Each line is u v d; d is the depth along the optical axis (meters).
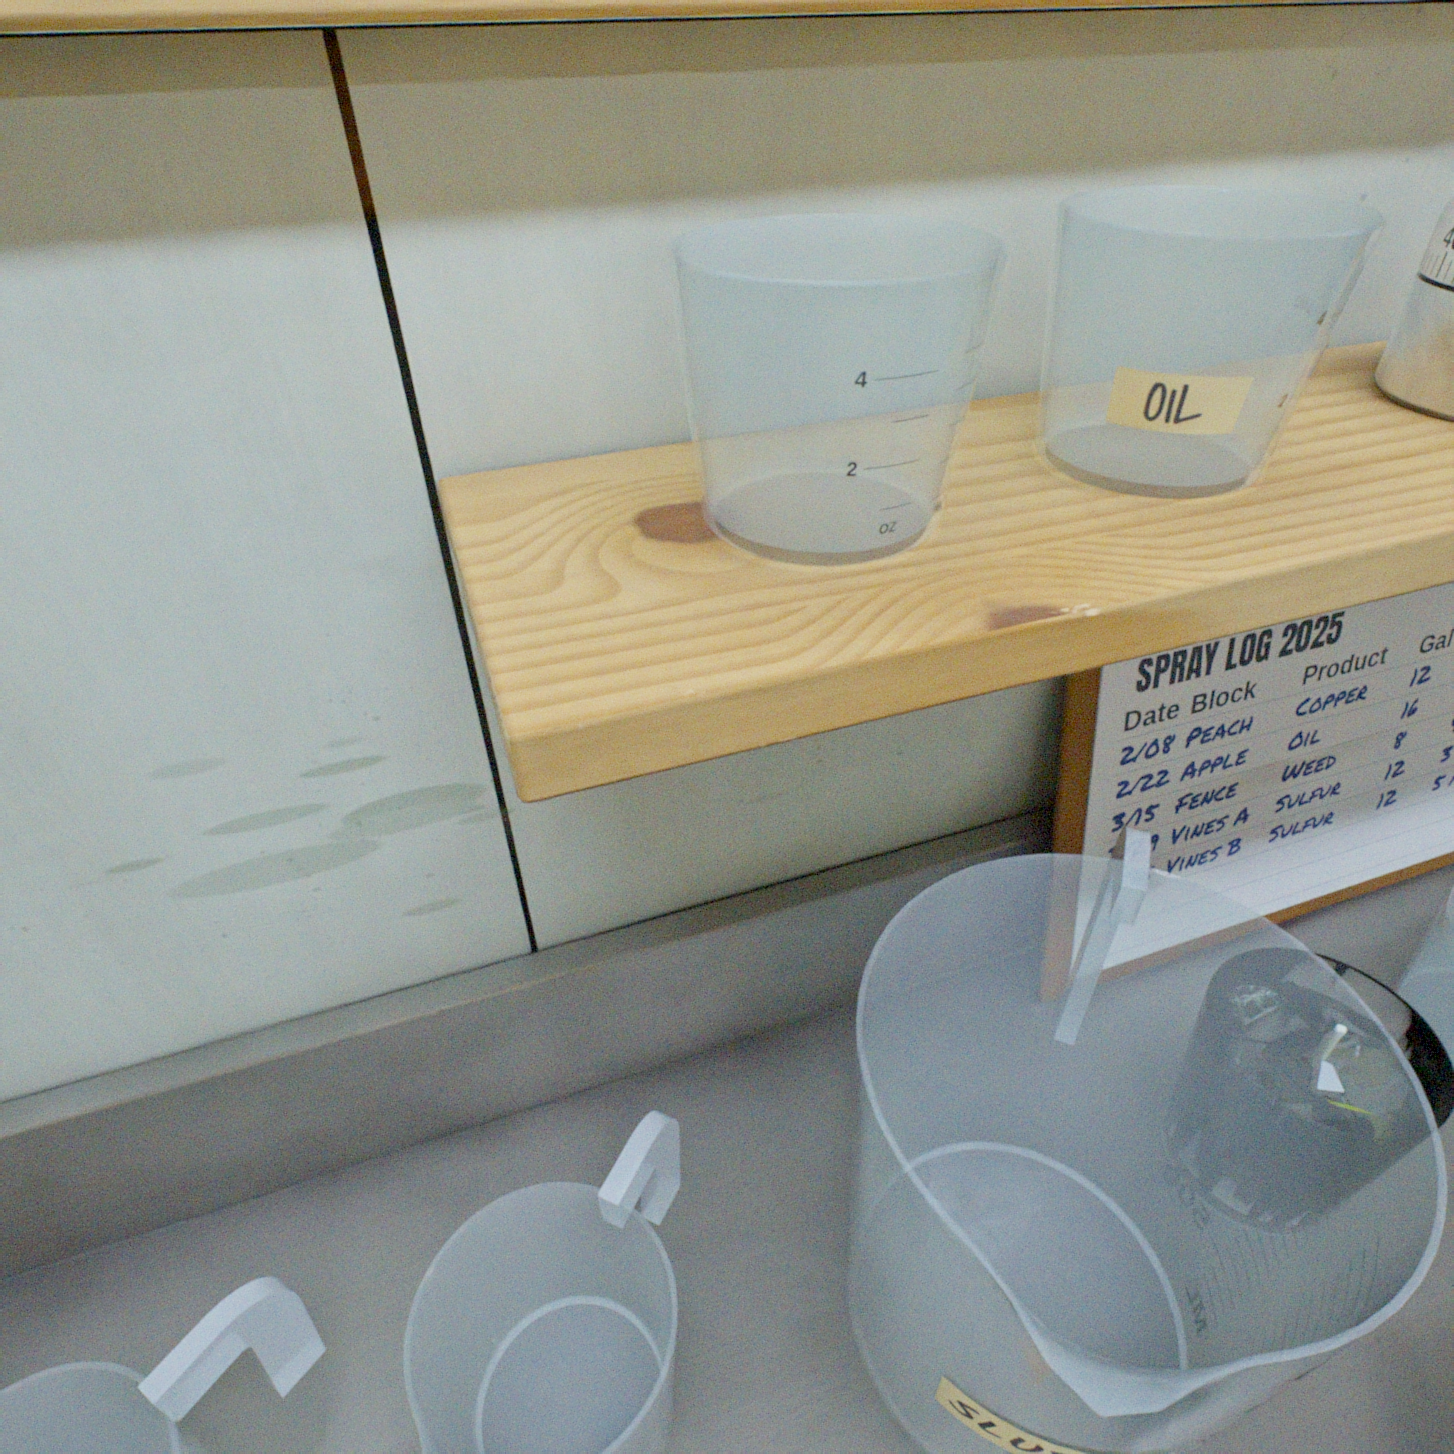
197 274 0.213
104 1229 0.374
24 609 0.243
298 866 0.322
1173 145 0.275
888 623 0.192
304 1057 0.354
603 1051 0.418
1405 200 0.314
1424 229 0.324
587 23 0.217
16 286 0.204
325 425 0.241
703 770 0.361
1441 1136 0.409
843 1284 0.365
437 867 0.344
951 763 0.409
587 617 0.196
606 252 0.240
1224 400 0.215
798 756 0.374
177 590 0.254
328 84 0.201
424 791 0.321
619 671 0.180
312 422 0.240
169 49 0.190
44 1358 0.350
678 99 0.225
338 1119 0.383
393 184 0.216
